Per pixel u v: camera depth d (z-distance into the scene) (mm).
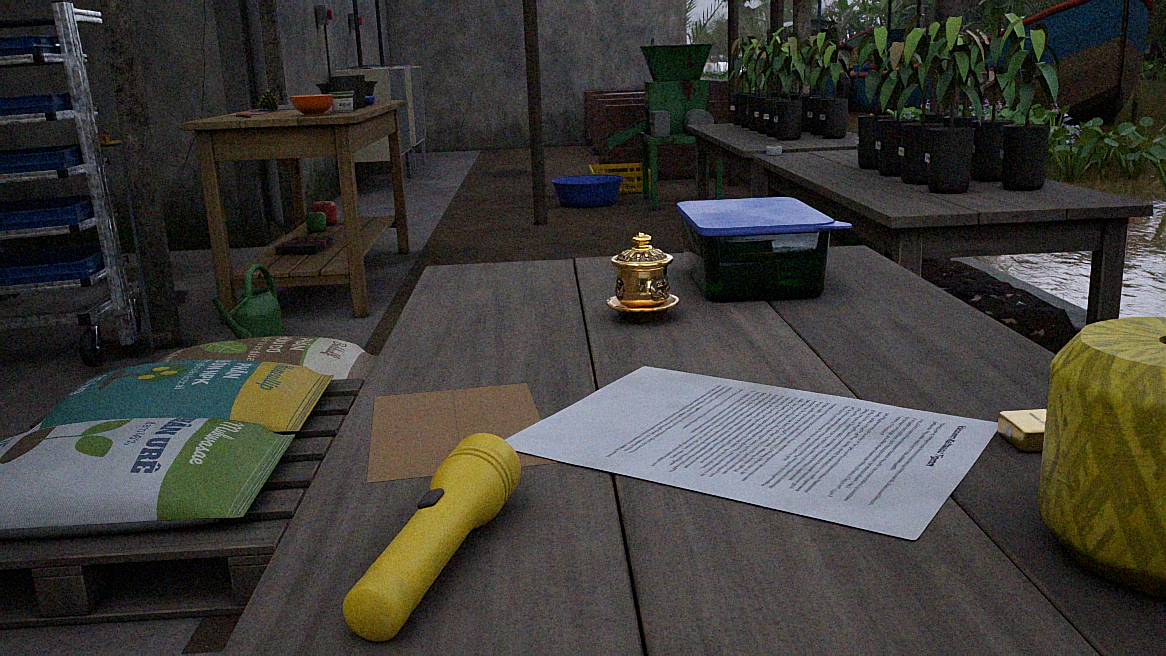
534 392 827
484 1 11001
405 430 753
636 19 11130
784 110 4279
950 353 887
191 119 5588
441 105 11259
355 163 8711
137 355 3654
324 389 2631
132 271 5214
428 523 527
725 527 578
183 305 4408
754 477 642
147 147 3558
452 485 565
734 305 1079
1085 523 498
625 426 739
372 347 3631
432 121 11298
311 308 4258
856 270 1228
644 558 546
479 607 506
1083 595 495
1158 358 477
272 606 515
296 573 547
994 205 2413
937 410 751
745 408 766
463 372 888
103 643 1811
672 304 1016
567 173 8788
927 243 2392
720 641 467
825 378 830
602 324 1024
